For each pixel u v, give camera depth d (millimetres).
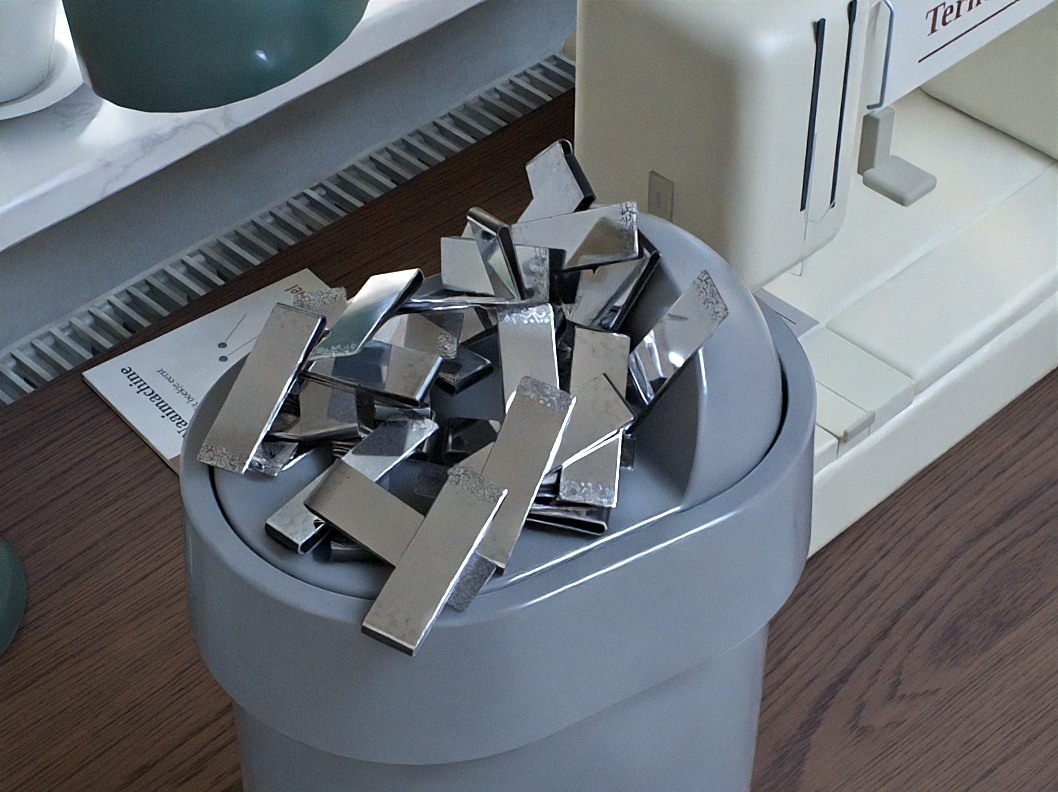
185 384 1271
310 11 904
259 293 1330
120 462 1231
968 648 1134
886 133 1091
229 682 792
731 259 1057
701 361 770
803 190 1056
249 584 750
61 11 1354
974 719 1101
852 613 1151
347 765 800
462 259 845
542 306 786
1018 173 1279
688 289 770
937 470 1228
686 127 1032
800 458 796
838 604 1156
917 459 1199
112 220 1491
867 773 1076
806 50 1002
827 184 1070
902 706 1107
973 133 1308
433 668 748
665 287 781
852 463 1146
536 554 759
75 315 1447
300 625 747
